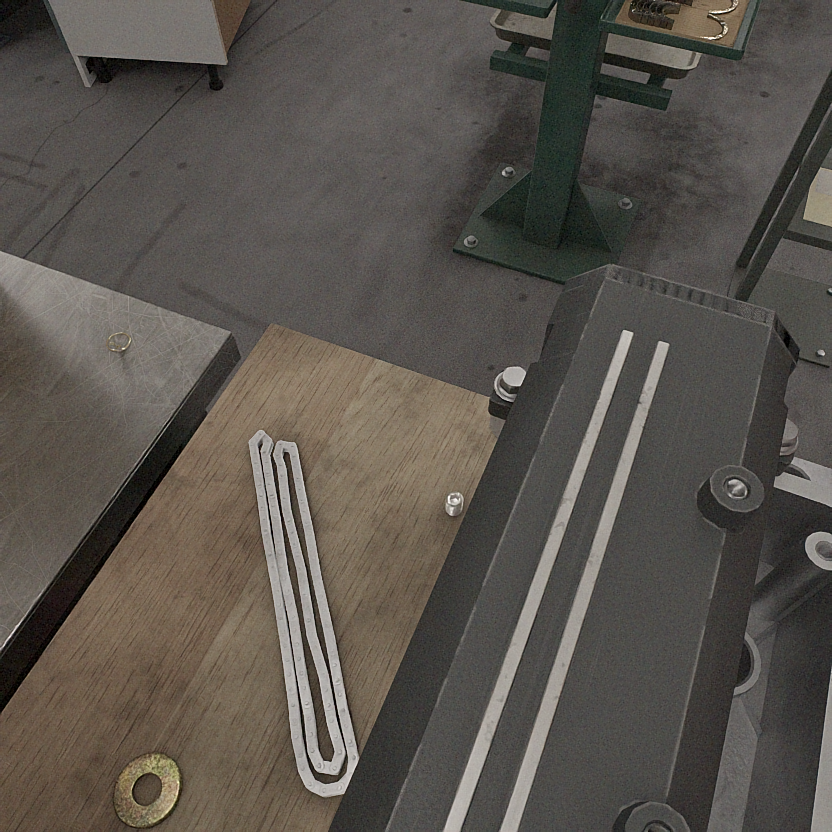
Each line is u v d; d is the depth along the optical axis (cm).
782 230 138.0
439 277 175.2
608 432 22.8
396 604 42.5
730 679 19.9
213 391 57.8
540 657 19.1
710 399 23.4
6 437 52.4
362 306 170.6
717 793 27.3
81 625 42.0
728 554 20.8
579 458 22.0
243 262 178.5
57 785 37.6
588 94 143.2
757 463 22.8
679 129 204.2
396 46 227.2
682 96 212.2
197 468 47.5
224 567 43.8
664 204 188.0
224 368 58.2
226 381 159.5
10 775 37.9
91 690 40.1
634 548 20.7
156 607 42.6
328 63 222.7
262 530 44.5
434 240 181.9
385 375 51.3
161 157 199.9
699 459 22.2
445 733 18.1
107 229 185.1
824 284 171.8
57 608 48.1
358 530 45.0
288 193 191.6
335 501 46.1
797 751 24.7
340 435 48.7
